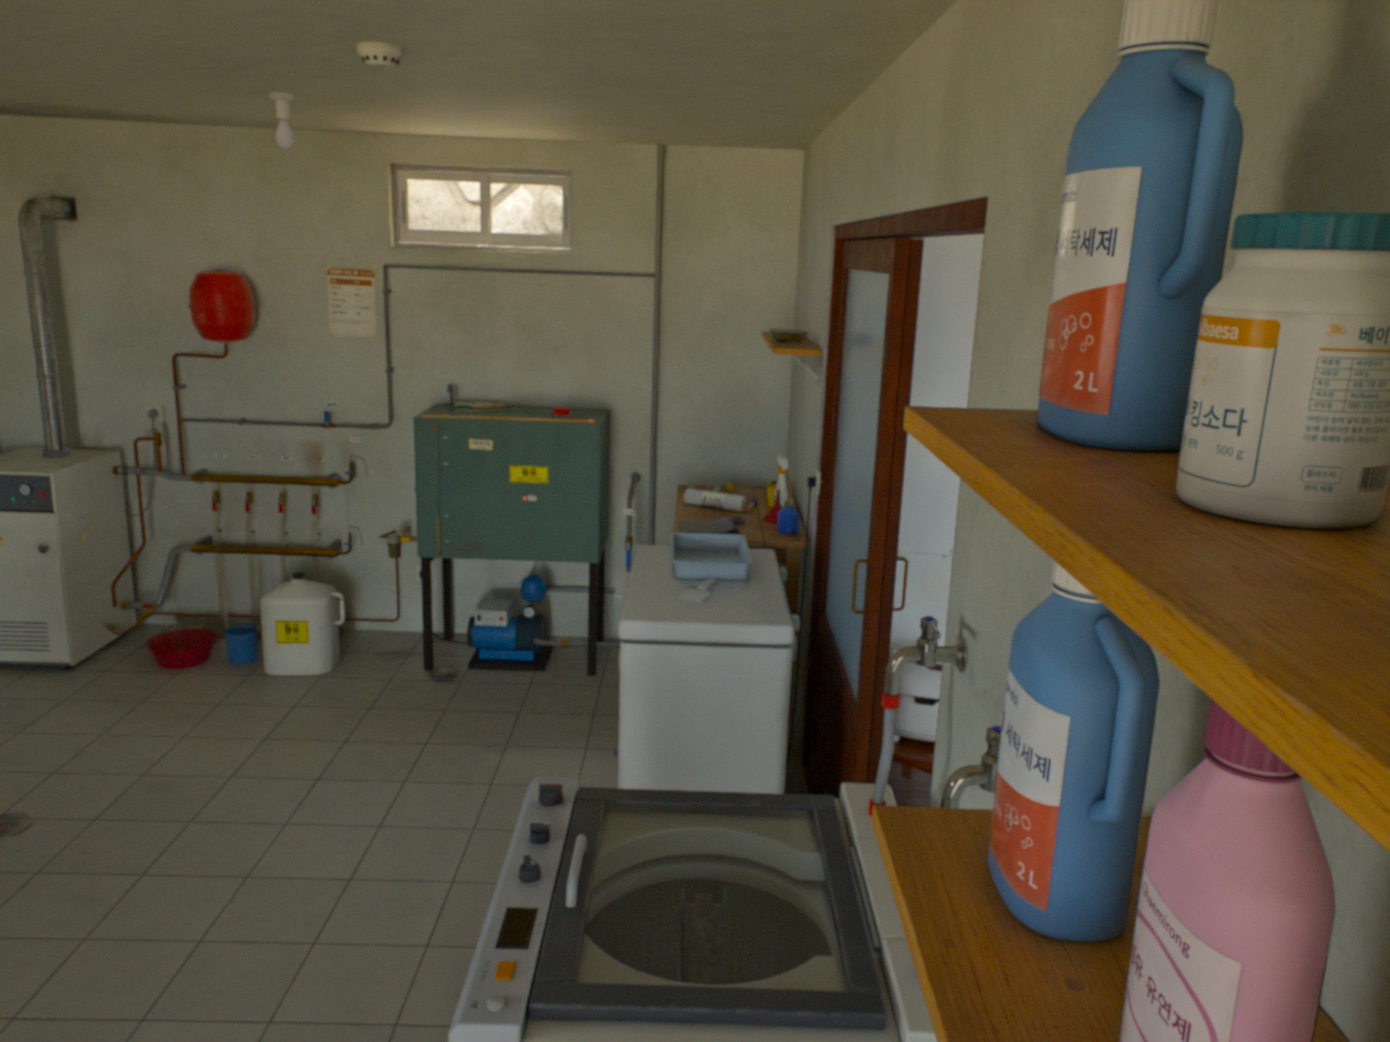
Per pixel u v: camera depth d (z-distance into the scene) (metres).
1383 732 0.288
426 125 4.292
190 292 4.641
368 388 4.959
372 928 2.987
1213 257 0.673
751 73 2.743
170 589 5.196
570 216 4.831
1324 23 0.773
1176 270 0.651
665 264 4.821
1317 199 0.770
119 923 2.983
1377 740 0.283
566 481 4.551
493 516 4.589
